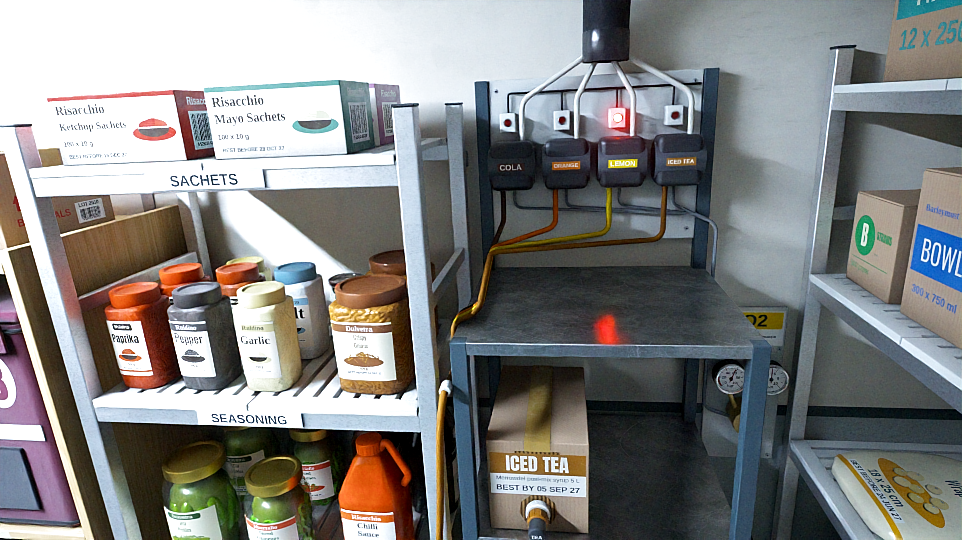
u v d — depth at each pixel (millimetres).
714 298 952
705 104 1030
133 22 1167
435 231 1209
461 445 874
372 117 946
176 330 932
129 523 1032
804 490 1268
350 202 1216
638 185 1033
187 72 1182
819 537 1297
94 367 958
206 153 889
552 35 1065
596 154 1076
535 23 1063
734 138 1074
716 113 1034
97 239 1040
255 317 903
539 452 885
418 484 1175
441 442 799
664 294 983
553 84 1060
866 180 1064
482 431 1337
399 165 759
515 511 924
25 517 1057
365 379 909
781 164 1076
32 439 997
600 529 926
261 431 1243
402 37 1103
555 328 860
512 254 1201
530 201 1130
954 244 756
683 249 1148
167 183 812
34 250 877
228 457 1208
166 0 1144
